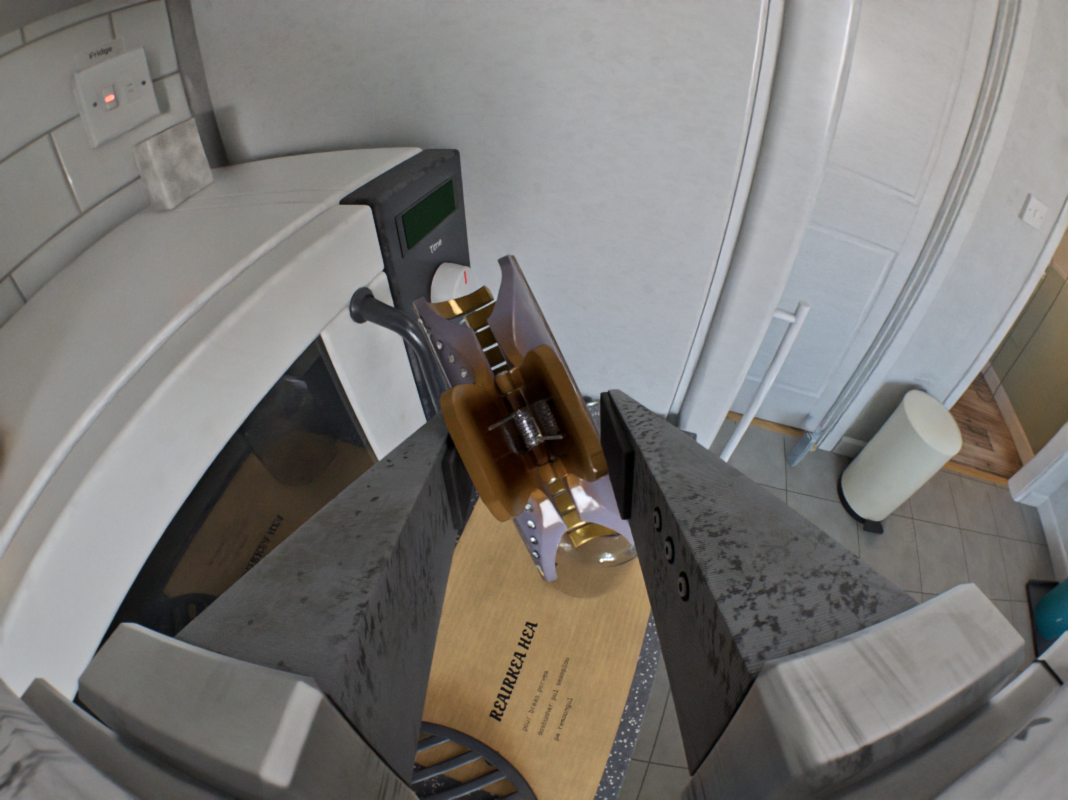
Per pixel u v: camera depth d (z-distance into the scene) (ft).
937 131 2.014
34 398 0.343
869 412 4.125
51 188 0.635
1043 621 2.166
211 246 0.594
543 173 0.992
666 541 0.181
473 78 0.849
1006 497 3.780
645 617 0.952
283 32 0.821
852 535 3.892
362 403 0.790
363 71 0.891
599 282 1.176
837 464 4.594
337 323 0.665
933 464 2.968
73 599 0.237
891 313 3.360
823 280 3.541
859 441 4.456
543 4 0.671
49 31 0.354
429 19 0.750
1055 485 3.111
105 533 0.291
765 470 4.615
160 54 0.791
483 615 0.967
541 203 1.057
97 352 0.405
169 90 0.907
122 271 0.589
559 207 1.049
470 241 1.220
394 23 0.771
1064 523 2.751
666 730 2.775
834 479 4.445
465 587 1.019
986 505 3.780
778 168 0.766
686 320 1.159
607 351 1.349
